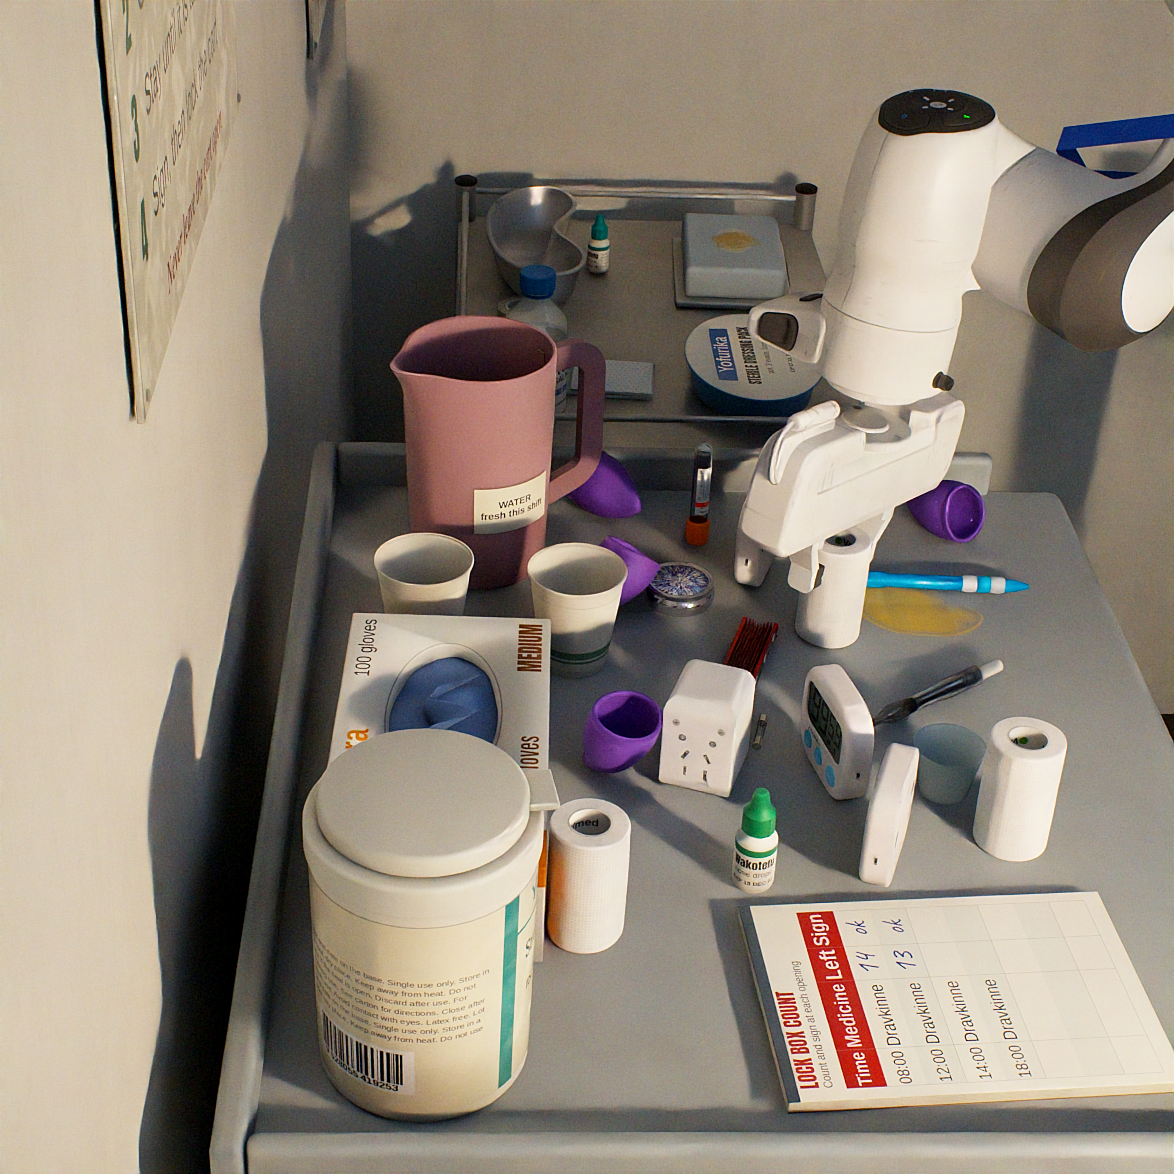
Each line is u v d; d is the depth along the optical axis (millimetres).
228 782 1330
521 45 2411
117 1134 925
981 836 1216
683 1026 1086
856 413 1340
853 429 1300
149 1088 1017
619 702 1252
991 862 1210
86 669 836
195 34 1083
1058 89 2464
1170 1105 1053
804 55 2430
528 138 2472
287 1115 1023
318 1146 967
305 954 1121
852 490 1321
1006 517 1554
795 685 1356
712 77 2440
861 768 1227
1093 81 2461
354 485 1556
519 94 2443
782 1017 1084
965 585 1453
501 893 954
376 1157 968
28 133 716
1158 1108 1051
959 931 1146
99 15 847
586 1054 1067
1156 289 1229
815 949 1129
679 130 2474
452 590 1321
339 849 950
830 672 1251
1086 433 2719
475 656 1250
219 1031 1300
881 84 2453
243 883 1426
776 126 2476
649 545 1499
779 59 2432
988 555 1506
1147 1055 1071
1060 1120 1041
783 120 2472
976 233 1248
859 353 1270
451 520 1406
